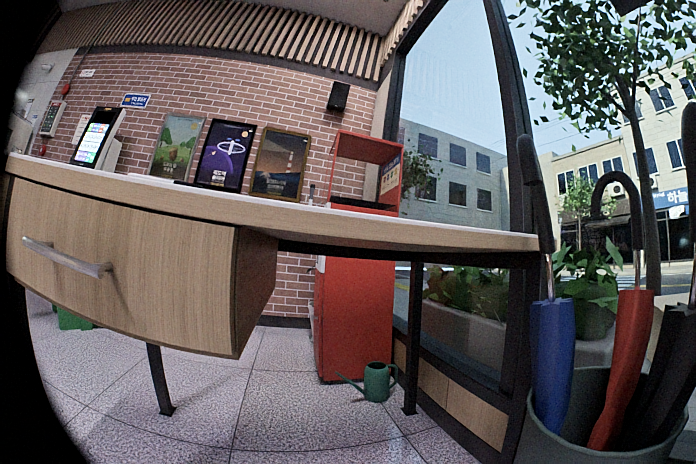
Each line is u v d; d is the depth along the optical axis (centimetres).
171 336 13.5
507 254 51.8
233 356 18.0
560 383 21.7
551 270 27.2
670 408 9.1
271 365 96.5
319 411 68.9
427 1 149.4
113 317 9.7
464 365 70.5
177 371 56.4
